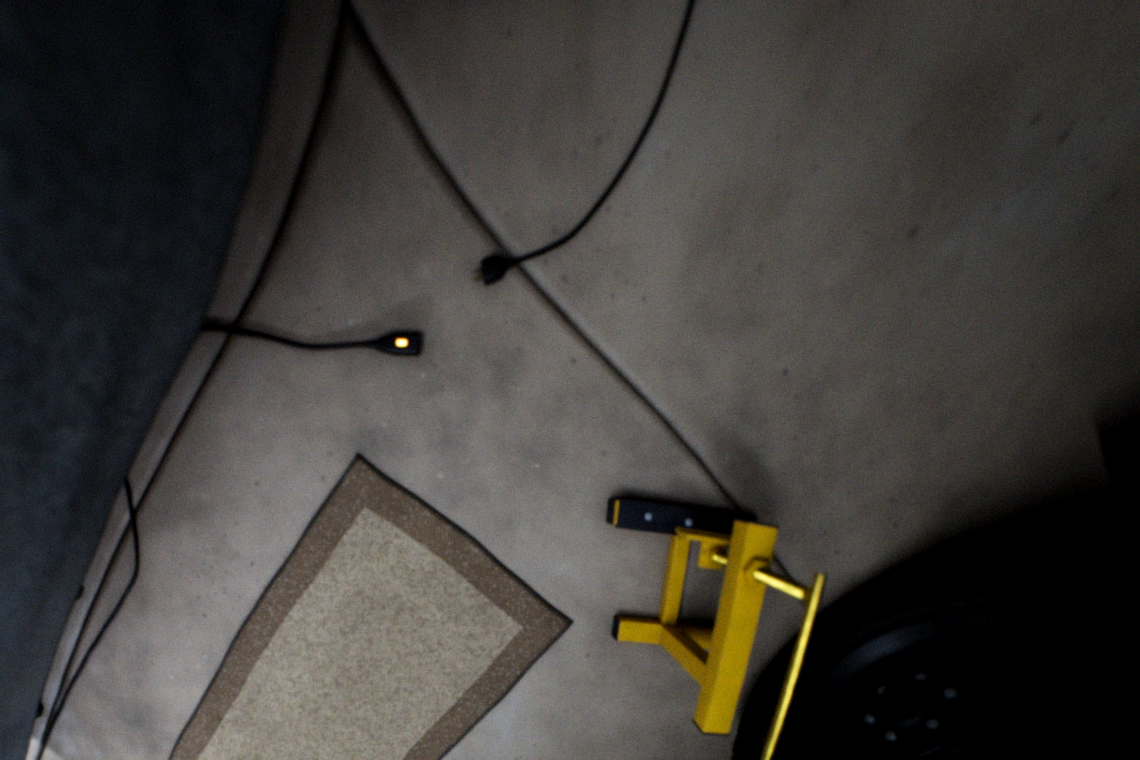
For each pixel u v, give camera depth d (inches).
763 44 25.76
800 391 32.77
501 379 33.93
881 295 30.05
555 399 34.52
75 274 11.93
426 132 27.03
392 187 28.10
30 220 10.62
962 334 31.06
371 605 43.54
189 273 15.00
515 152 27.26
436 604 43.35
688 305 30.53
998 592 28.24
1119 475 35.27
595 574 41.65
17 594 17.41
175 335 16.29
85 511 18.33
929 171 27.80
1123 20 26.17
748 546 26.93
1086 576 25.24
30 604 18.51
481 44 25.72
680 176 27.58
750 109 26.58
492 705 48.02
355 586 42.70
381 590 42.84
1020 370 32.06
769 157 27.31
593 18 25.36
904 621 33.18
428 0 25.28
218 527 40.21
